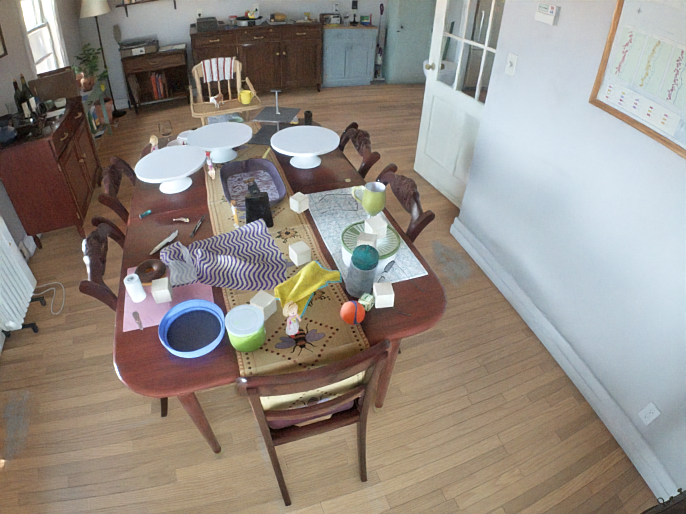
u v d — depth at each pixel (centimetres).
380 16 476.3
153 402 159.6
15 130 185.5
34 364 165.2
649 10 100.1
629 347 143.6
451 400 169.7
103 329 187.4
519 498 134.3
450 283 228.1
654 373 131.9
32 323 177.4
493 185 215.2
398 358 186.8
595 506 128.6
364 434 125.8
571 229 166.5
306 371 81.4
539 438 154.4
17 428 137.9
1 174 189.4
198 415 115.8
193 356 92.7
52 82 237.0
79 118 246.2
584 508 128.6
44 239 241.3
